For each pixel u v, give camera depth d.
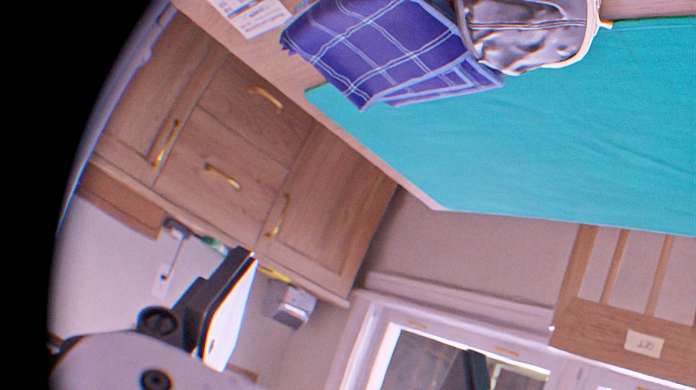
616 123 0.396
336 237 1.515
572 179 0.514
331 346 1.697
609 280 0.740
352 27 0.288
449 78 0.345
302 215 1.378
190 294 0.093
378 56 0.324
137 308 1.175
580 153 0.459
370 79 0.356
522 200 0.604
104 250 1.004
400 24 0.284
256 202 1.216
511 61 0.301
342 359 1.629
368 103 0.383
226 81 0.996
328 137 1.391
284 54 0.386
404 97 0.383
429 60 0.320
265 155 1.200
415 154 0.555
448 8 0.287
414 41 0.301
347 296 1.604
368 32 0.294
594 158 0.461
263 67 0.415
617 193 0.515
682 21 0.268
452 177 0.594
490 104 0.415
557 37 0.284
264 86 1.118
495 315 1.426
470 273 1.529
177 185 0.957
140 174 0.835
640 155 0.433
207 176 1.041
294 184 1.321
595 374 1.347
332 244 1.507
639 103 0.362
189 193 1.001
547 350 1.373
